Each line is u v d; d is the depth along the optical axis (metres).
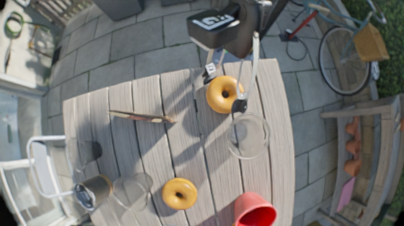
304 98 1.125
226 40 0.145
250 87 0.241
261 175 0.339
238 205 0.282
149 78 0.364
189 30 0.152
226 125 0.353
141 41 1.161
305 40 1.203
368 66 0.533
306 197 1.006
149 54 1.146
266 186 0.334
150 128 0.349
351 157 0.813
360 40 0.483
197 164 0.341
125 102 0.356
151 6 1.216
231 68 0.371
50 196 0.312
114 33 1.174
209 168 0.340
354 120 0.832
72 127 0.341
